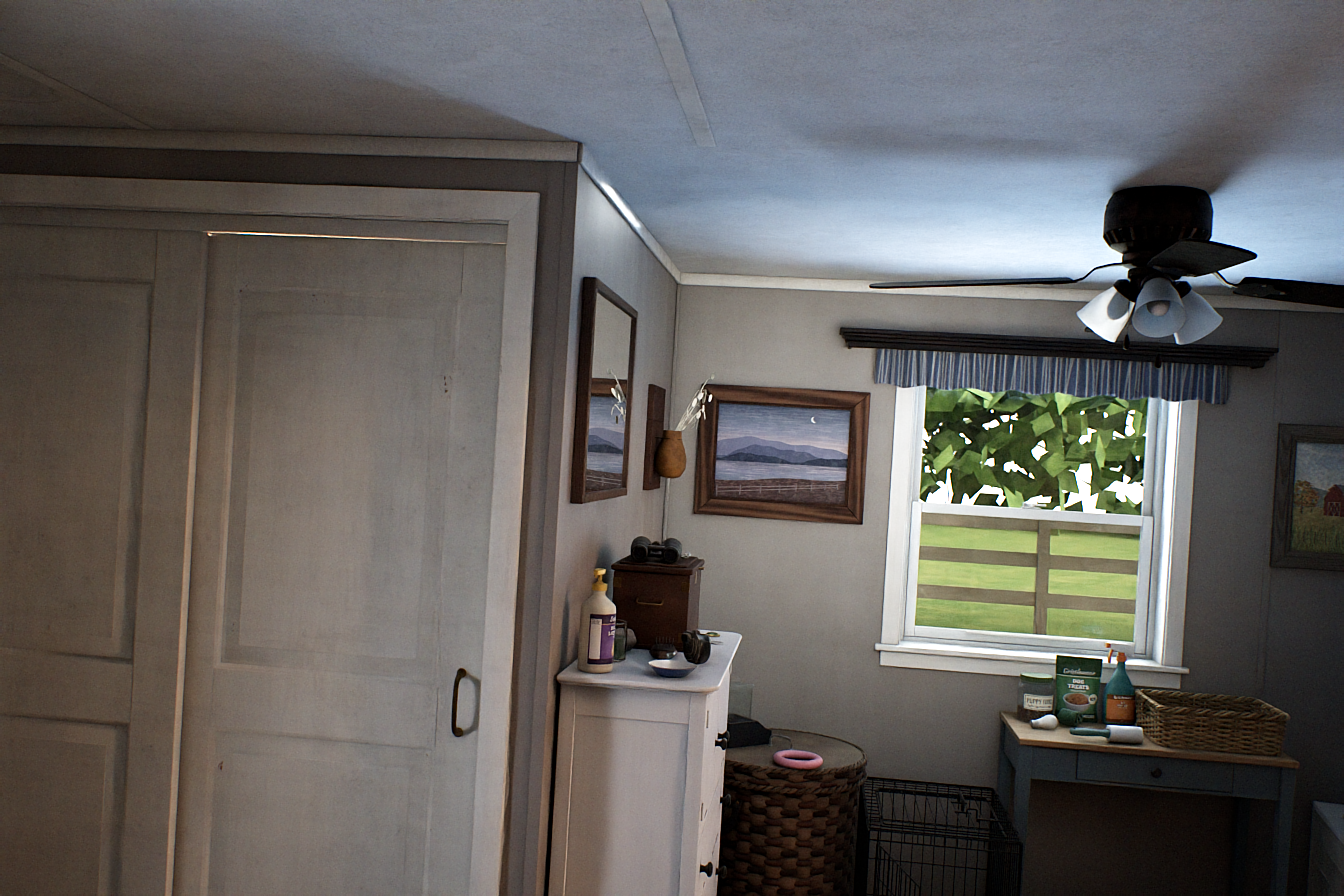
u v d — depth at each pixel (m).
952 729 4.310
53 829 2.762
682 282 4.410
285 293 2.739
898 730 4.332
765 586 4.388
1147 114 2.154
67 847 2.758
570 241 2.595
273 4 1.858
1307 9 1.637
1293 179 2.549
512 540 2.600
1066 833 4.264
